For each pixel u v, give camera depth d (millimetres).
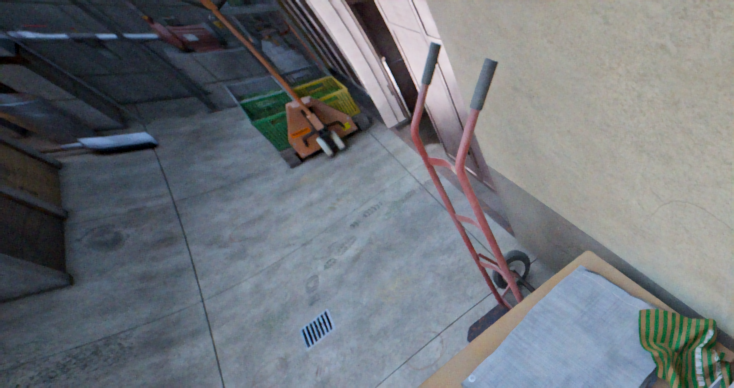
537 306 1127
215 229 2443
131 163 3016
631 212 1102
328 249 2224
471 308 1885
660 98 740
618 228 1216
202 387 1676
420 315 1873
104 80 3636
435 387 1046
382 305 1924
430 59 1008
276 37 3293
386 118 3053
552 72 918
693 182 843
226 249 2304
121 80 3676
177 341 1853
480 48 1078
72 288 2118
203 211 2583
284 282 2082
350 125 3009
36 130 3090
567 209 1393
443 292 1948
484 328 1805
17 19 3354
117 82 3671
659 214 1013
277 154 3068
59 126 3112
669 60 658
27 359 1823
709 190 824
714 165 765
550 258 1888
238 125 3476
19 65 3076
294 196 2632
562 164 1204
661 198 962
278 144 2792
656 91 734
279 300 1997
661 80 705
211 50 3556
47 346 1867
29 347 1867
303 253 2224
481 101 883
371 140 3023
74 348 1852
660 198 965
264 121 2641
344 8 2428
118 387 1700
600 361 1022
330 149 2865
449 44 1205
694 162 799
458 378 1060
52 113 3088
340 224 2361
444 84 1826
